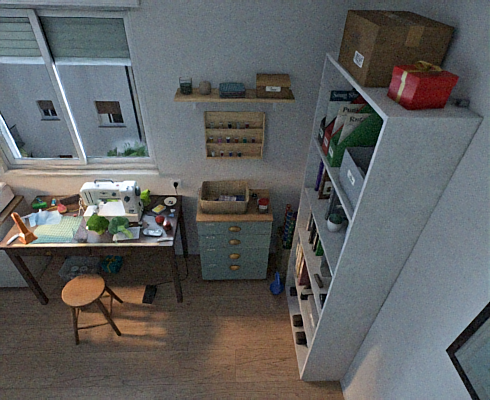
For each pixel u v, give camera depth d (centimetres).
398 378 148.4
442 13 116.7
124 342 242.8
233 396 215.6
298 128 232.9
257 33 191.6
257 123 228.2
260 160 249.2
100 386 218.0
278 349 242.0
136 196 231.3
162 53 196.5
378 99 107.7
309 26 190.4
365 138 150.8
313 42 196.1
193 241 304.7
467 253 104.8
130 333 248.6
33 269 274.8
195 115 223.3
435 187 114.5
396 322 149.9
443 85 97.1
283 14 185.8
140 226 234.1
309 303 211.8
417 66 102.5
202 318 260.5
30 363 228.6
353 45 125.5
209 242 251.2
